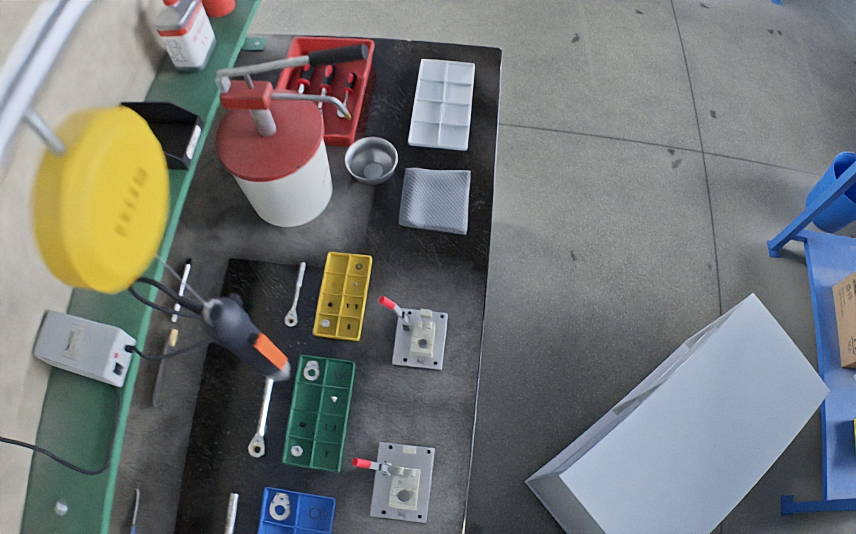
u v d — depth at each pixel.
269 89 0.970
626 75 2.535
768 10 2.808
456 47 1.475
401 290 1.200
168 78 1.101
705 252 2.168
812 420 1.879
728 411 1.386
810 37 2.737
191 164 1.015
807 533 1.701
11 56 0.661
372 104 1.396
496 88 1.417
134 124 0.300
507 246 2.177
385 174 1.294
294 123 1.083
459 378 1.126
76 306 0.897
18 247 0.750
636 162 2.336
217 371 1.128
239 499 1.026
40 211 0.255
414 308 1.185
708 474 1.320
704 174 2.318
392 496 1.006
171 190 0.989
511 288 2.109
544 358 2.003
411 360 1.133
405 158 1.331
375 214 1.272
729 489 1.301
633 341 2.025
